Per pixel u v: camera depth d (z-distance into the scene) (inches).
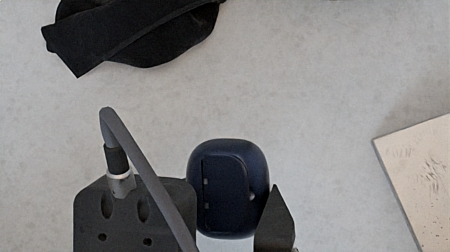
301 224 31.54
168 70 32.54
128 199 17.04
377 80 32.22
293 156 31.91
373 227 31.44
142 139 32.19
